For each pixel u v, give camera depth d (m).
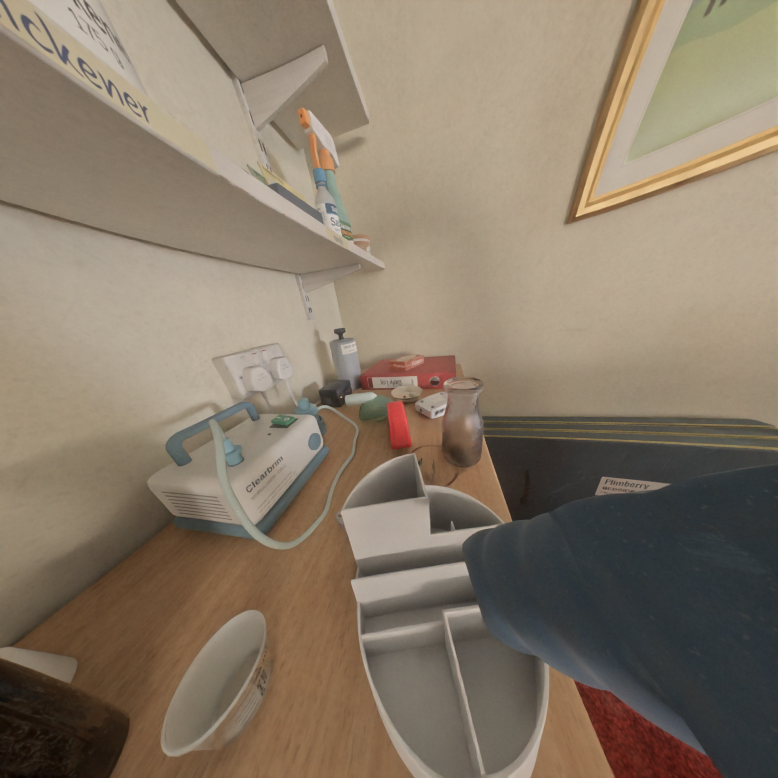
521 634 0.078
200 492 0.249
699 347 0.711
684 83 0.536
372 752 0.149
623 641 0.053
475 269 0.722
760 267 0.629
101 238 0.294
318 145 0.504
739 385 0.738
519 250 0.680
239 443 0.311
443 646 0.176
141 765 0.166
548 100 0.568
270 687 0.176
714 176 0.579
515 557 0.079
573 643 0.062
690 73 0.532
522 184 0.623
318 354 0.725
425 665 0.170
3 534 0.242
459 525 0.237
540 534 0.071
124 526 0.302
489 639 0.177
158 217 0.256
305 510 0.306
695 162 0.565
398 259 0.756
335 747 0.153
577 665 0.067
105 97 0.141
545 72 0.557
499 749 0.145
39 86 0.138
